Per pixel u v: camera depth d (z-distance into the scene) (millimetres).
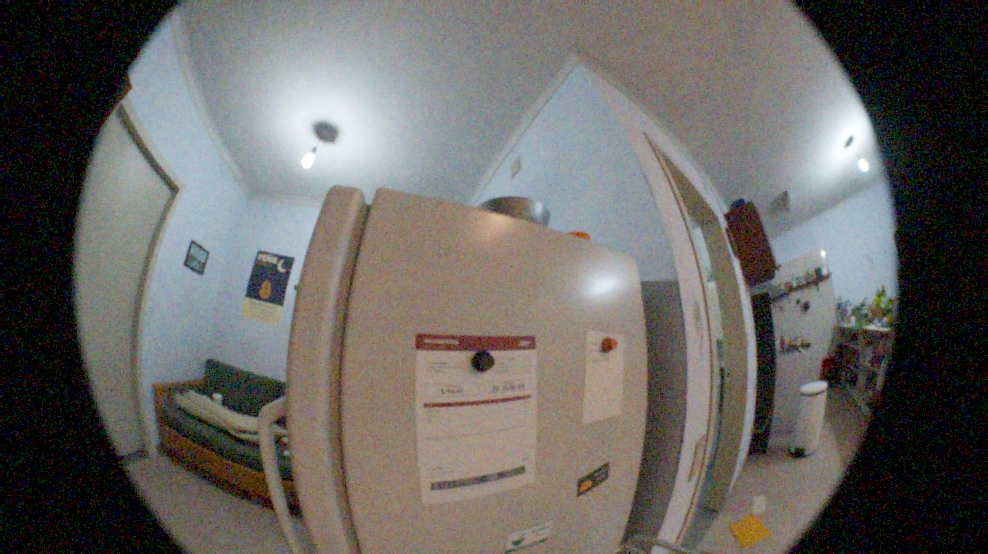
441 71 909
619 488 264
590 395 295
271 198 1736
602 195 651
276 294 1581
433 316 247
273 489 117
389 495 161
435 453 198
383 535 133
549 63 840
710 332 428
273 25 344
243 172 1307
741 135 812
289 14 336
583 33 637
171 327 611
